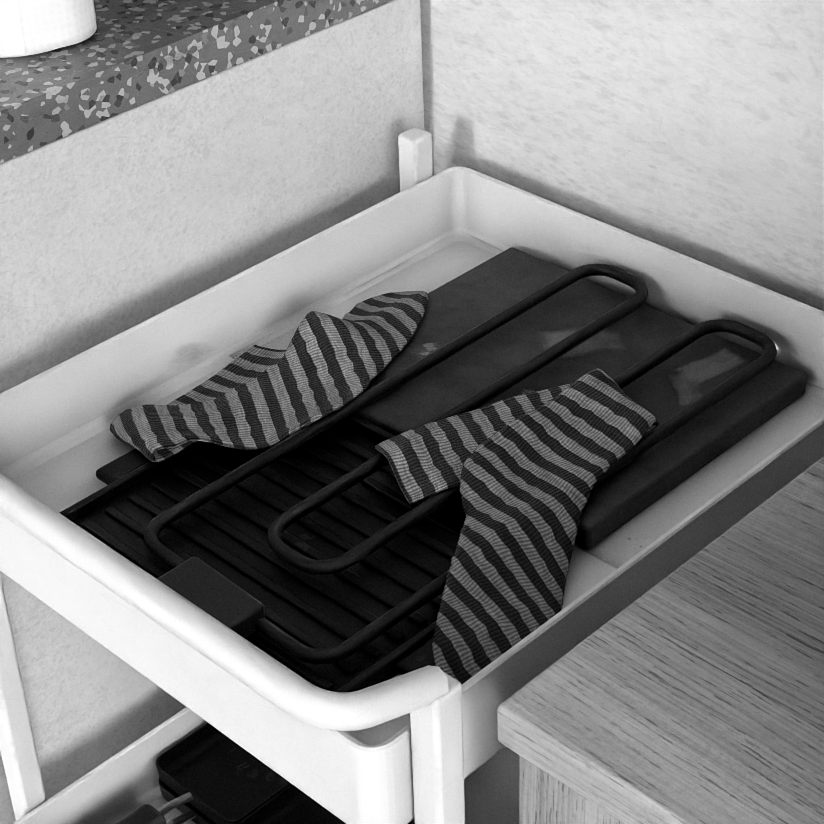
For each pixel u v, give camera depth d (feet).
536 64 3.948
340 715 2.444
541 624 3.060
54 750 4.140
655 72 3.719
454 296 3.887
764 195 3.655
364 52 4.002
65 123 3.479
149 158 3.670
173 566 3.177
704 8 3.560
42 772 4.139
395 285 4.037
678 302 3.818
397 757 2.657
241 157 3.854
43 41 3.552
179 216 3.790
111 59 3.538
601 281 3.955
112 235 3.677
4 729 3.804
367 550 3.179
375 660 3.004
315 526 3.290
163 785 4.175
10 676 3.738
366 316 3.858
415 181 4.075
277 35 3.790
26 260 3.542
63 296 3.645
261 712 2.793
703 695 2.552
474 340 3.698
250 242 3.971
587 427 3.390
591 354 3.682
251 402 3.562
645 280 3.859
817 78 3.442
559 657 2.891
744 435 3.505
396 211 4.033
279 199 3.985
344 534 3.281
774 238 3.684
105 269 3.698
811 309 3.572
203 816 4.122
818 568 2.770
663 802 2.390
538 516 3.202
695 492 3.381
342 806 2.737
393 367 3.668
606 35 3.770
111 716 4.237
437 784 2.653
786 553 2.802
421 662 2.972
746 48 3.529
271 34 3.777
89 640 4.084
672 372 3.618
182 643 2.883
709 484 3.400
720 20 3.545
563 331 3.758
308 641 3.035
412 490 3.291
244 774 4.148
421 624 3.067
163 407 3.565
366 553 3.178
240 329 3.815
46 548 3.095
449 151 4.270
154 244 3.769
